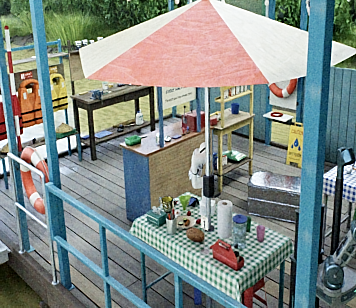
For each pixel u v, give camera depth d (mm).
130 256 5007
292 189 5418
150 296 4383
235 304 2594
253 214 5703
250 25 3091
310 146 2063
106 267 3674
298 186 5482
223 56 2700
